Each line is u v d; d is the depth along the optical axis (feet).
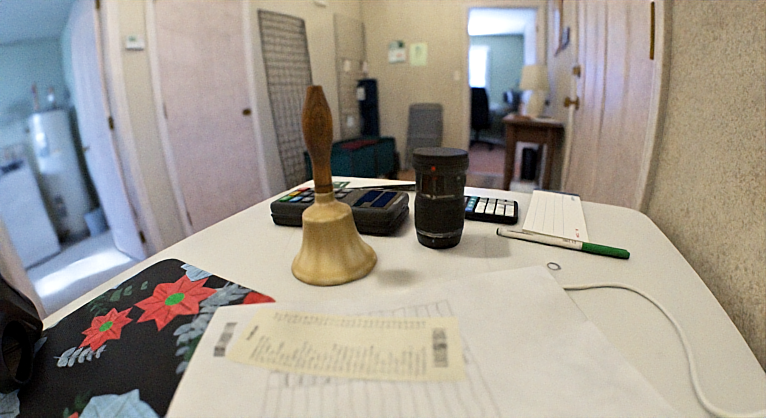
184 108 5.390
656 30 1.033
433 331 0.626
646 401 0.393
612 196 2.047
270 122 7.929
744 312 0.515
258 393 0.474
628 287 0.699
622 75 1.742
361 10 10.721
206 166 6.280
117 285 0.771
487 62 18.419
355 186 1.710
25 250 5.218
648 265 0.805
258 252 0.993
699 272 0.788
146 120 4.623
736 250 0.591
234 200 7.282
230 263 0.924
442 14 9.706
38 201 5.519
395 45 10.935
